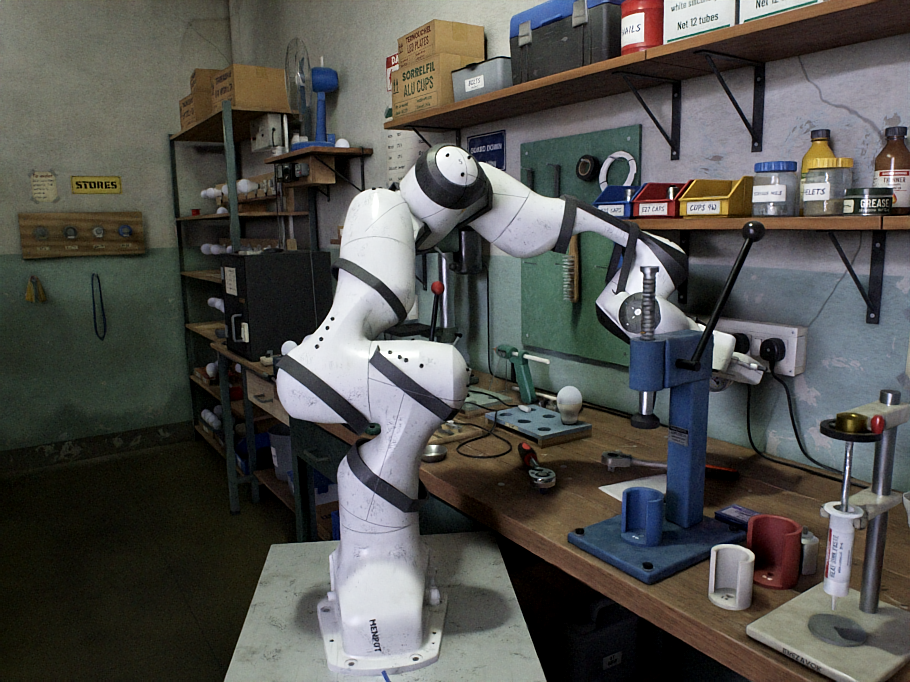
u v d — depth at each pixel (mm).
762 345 1316
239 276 2583
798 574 895
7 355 3637
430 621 923
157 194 3951
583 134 1730
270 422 3795
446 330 2046
